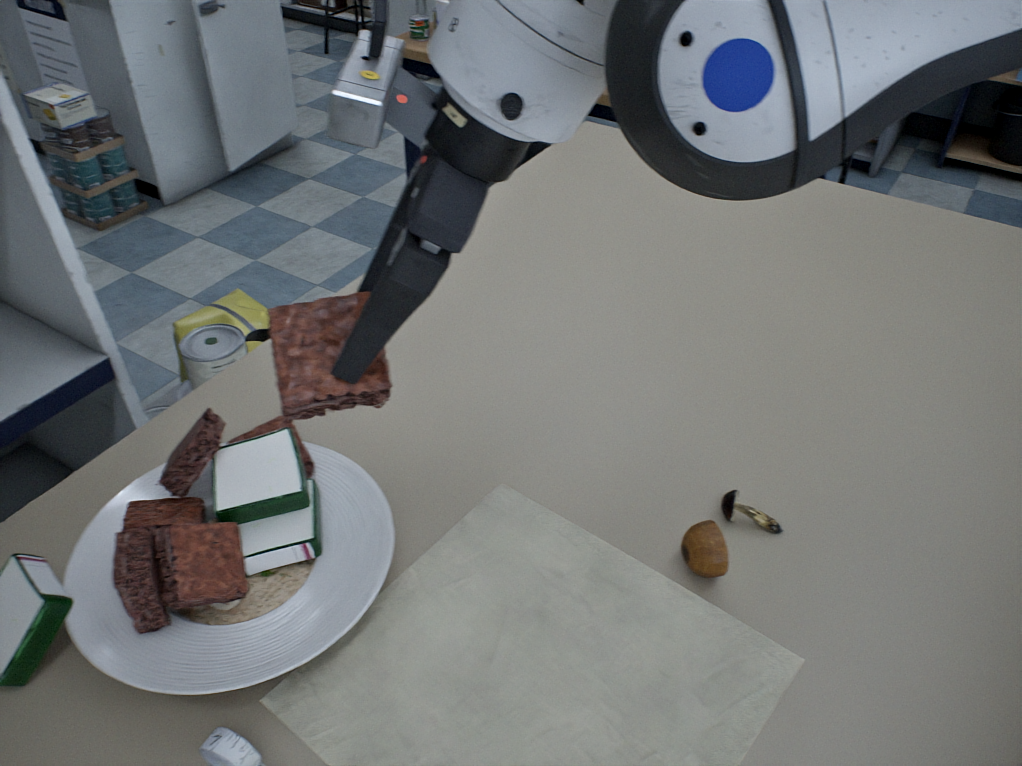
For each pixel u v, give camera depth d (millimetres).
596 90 407
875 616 800
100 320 1075
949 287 1259
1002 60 269
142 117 3084
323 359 524
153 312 2736
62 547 852
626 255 1320
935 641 779
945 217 1433
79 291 1040
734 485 932
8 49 3327
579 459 961
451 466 949
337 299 536
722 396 1052
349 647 765
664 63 284
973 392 1065
